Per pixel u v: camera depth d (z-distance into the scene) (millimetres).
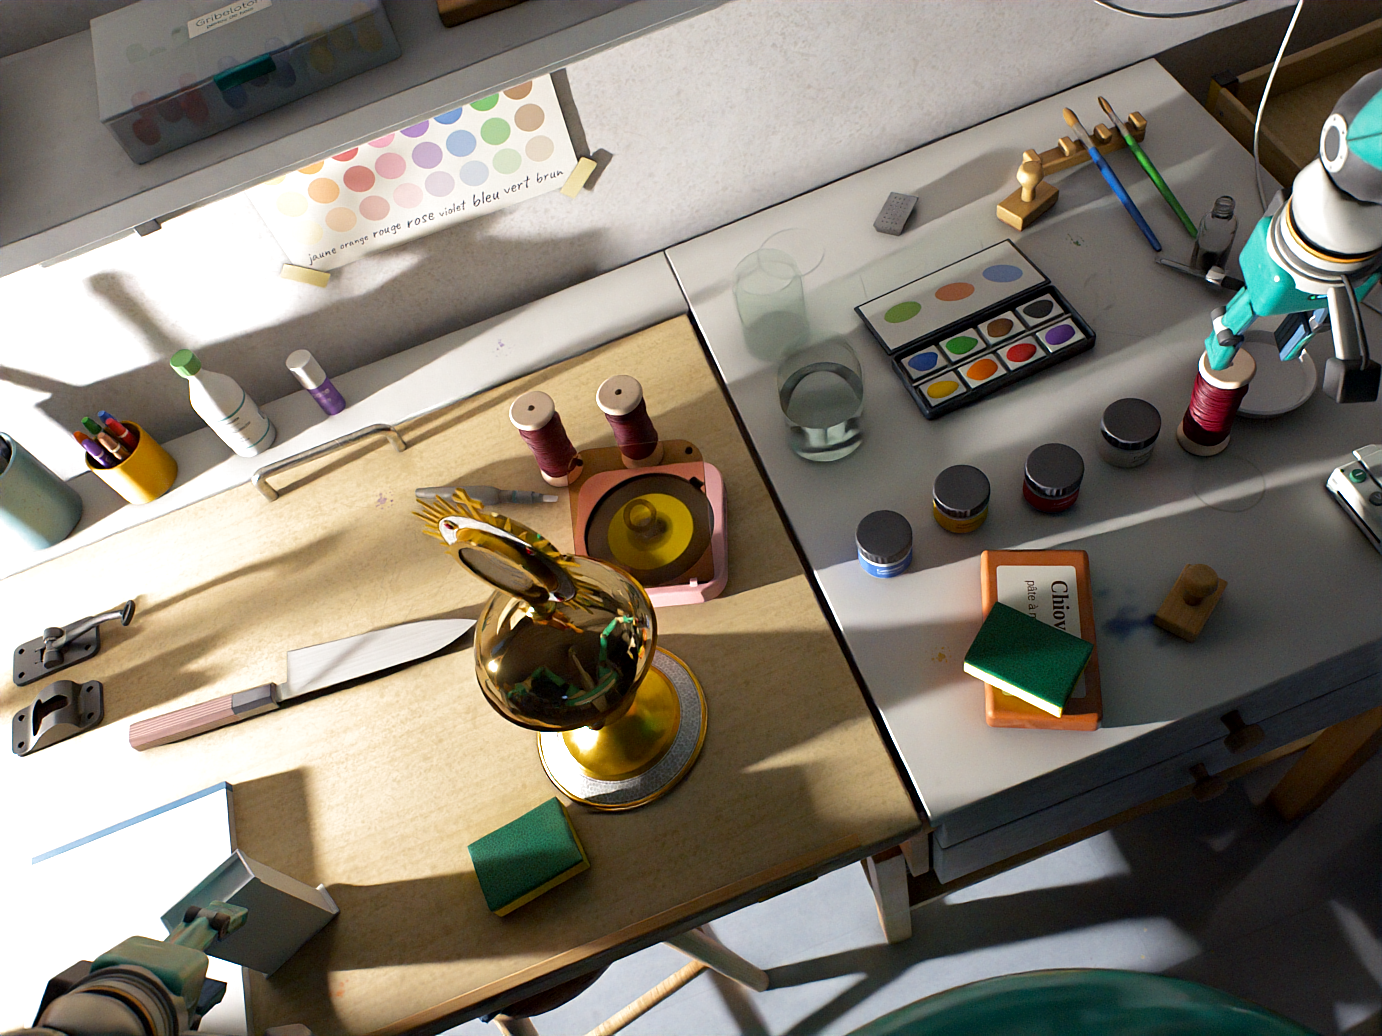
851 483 975
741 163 1135
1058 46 1150
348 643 973
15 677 1031
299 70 744
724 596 939
